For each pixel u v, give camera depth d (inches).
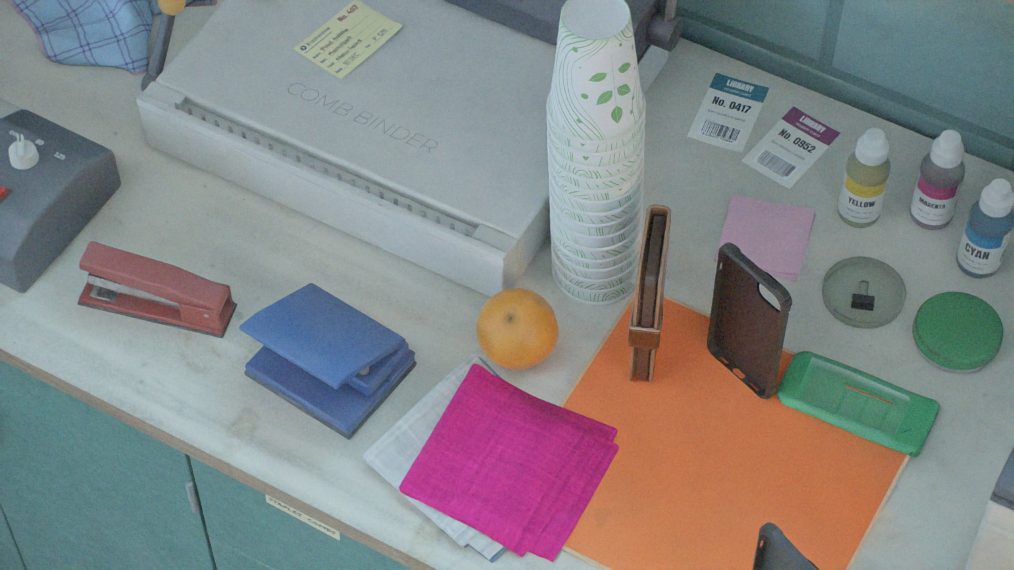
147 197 75.18
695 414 69.58
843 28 75.60
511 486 67.34
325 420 69.21
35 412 75.86
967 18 72.14
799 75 78.63
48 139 73.10
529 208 71.37
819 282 72.92
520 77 74.91
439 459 67.97
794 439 69.00
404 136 73.28
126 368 70.81
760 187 75.44
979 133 76.07
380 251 73.74
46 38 78.54
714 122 77.22
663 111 77.58
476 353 71.16
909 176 75.73
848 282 72.85
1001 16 71.28
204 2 80.80
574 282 71.68
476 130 73.44
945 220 73.85
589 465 68.21
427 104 74.15
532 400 69.65
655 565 66.23
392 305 72.35
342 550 70.77
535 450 68.14
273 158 72.60
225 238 74.08
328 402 69.24
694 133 76.89
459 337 71.55
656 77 78.58
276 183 73.73
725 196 75.19
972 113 75.42
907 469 68.44
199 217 74.64
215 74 74.99
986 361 70.19
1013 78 73.12
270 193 74.45
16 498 83.76
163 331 71.71
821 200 75.08
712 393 70.07
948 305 71.17
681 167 75.99
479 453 68.21
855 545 66.66
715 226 74.39
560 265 71.52
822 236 74.12
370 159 72.66
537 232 72.32
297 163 72.45
